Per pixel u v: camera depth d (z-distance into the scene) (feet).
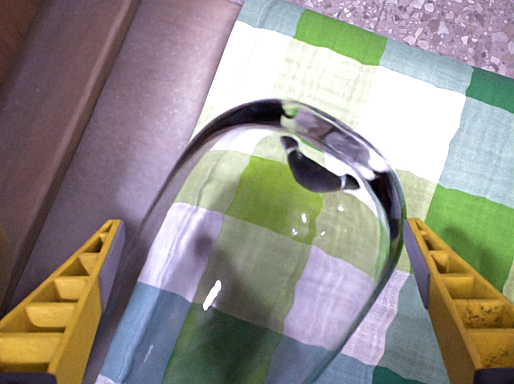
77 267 0.805
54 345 0.663
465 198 1.123
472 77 1.169
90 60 1.112
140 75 1.164
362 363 1.075
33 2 1.092
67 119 1.093
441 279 0.759
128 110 1.152
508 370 0.615
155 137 1.144
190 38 1.178
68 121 1.092
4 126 1.089
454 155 1.131
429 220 1.119
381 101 1.141
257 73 1.151
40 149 1.083
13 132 1.087
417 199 1.124
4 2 1.013
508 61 3.858
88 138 1.142
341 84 1.146
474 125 1.137
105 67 1.130
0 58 1.055
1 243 0.824
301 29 1.170
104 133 1.144
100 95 1.156
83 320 0.705
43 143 1.085
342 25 1.203
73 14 1.127
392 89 1.144
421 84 1.149
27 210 1.064
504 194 1.123
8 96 1.099
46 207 1.092
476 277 0.763
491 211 1.120
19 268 1.071
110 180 1.129
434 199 1.124
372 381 1.070
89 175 1.130
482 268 1.106
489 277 1.103
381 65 1.156
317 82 1.147
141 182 1.129
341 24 1.206
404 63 1.162
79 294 0.763
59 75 1.106
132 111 1.152
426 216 1.120
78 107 1.098
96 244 0.847
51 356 0.667
